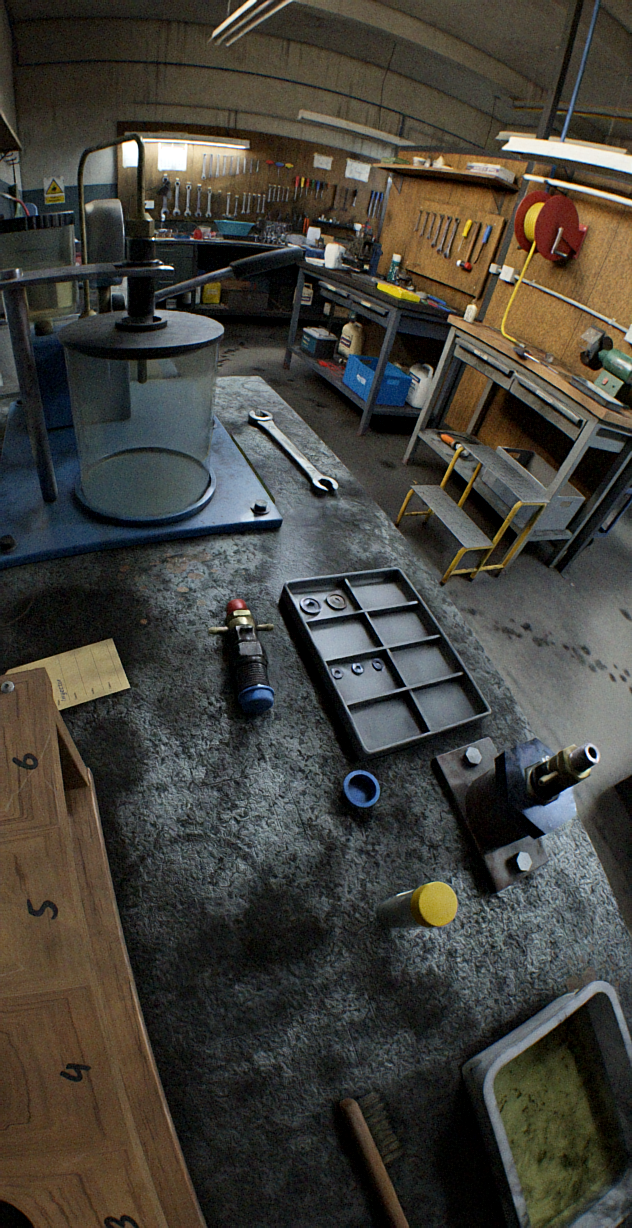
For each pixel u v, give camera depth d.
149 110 2.266
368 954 0.234
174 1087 0.187
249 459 0.527
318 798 0.291
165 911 0.245
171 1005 0.214
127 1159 0.087
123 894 0.249
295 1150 0.166
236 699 0.331
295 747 0.312
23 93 1.849
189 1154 0.164
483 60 1.207
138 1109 0.169
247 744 0.311
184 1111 0.179
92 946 0.219
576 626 1.698
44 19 1.269
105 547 0.410
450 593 1.725
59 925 0.128
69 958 0.123
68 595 0.380
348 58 1.876
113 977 0.210
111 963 0.214
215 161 2.802
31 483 0.457
